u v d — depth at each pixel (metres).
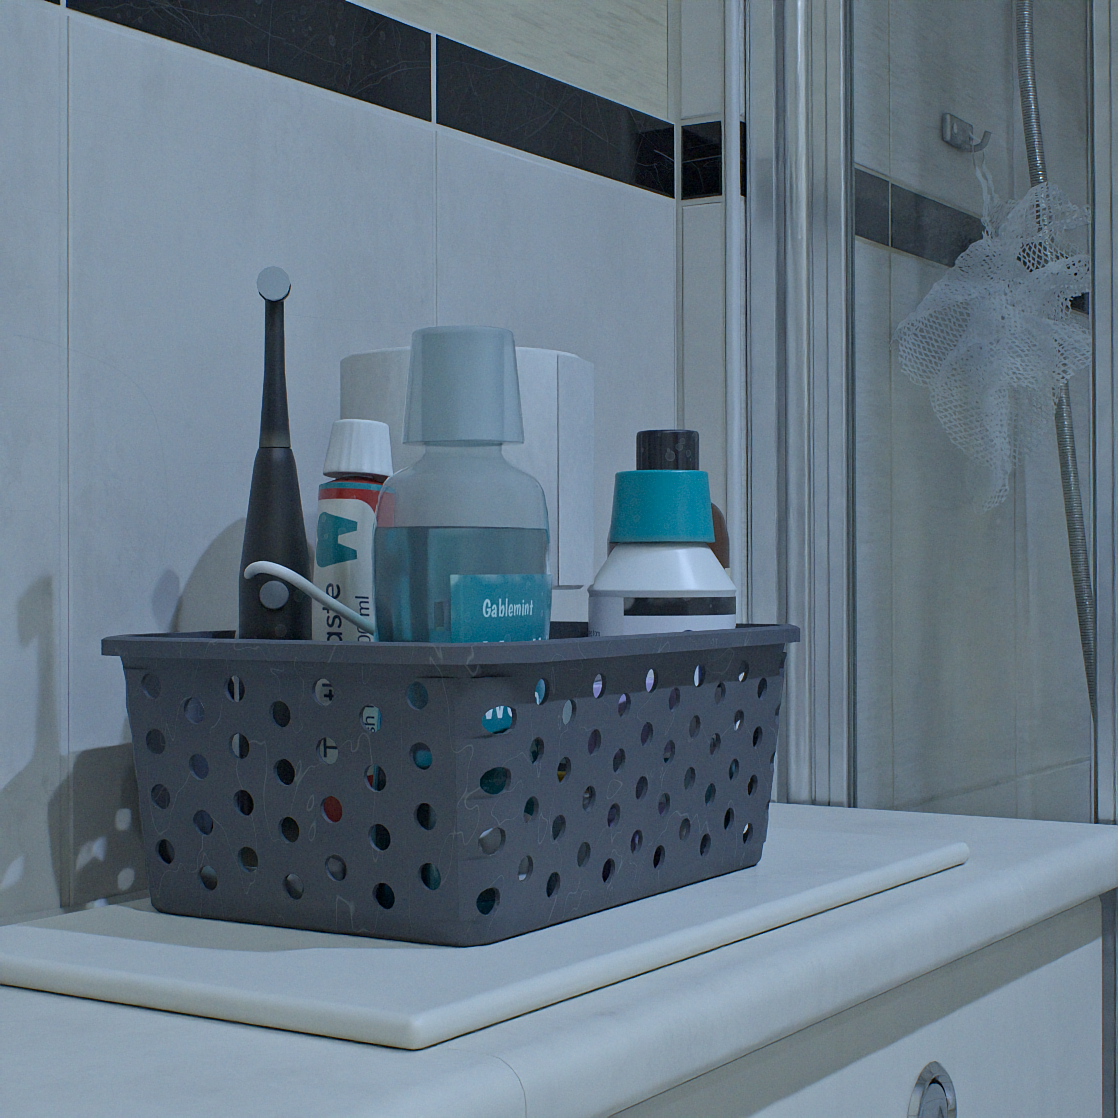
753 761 0.855
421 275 1.009
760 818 0.868
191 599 0.866
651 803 0.779
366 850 0.698
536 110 1.100
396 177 0.992
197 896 0.742
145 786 0.751
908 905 0.835
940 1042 0.890
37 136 0.793
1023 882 0.930
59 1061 0.571
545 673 0.699
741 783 0.847
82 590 0.812
